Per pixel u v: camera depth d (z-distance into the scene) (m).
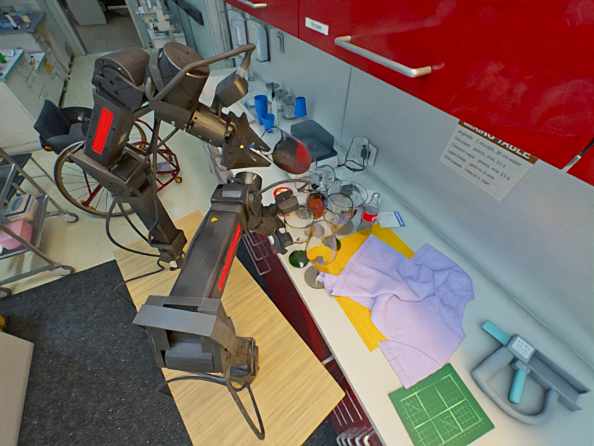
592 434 0.517
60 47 4.338
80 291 1.679
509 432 0.518
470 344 0.632
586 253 0.537
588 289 0.555
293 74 1.398
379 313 0.663
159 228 0.653
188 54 0.348
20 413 1.235
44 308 1.600
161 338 0.289
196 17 2.864
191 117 0.398
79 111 2.073
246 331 0.691
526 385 0.574
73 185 2.405
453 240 0.830
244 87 0.376
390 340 0.635
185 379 0.610
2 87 2.368
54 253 1.882
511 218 0.646
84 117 1.949
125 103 0.391
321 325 0.661
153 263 0.835
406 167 0.901
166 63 0.326
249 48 0.351
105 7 8.479
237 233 0.403
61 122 1.963
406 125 0.838
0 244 1.495
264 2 0.745
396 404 0.546
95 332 1.504
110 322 1.544
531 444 0.506
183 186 2.405
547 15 0.248
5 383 1.220
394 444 0.505
